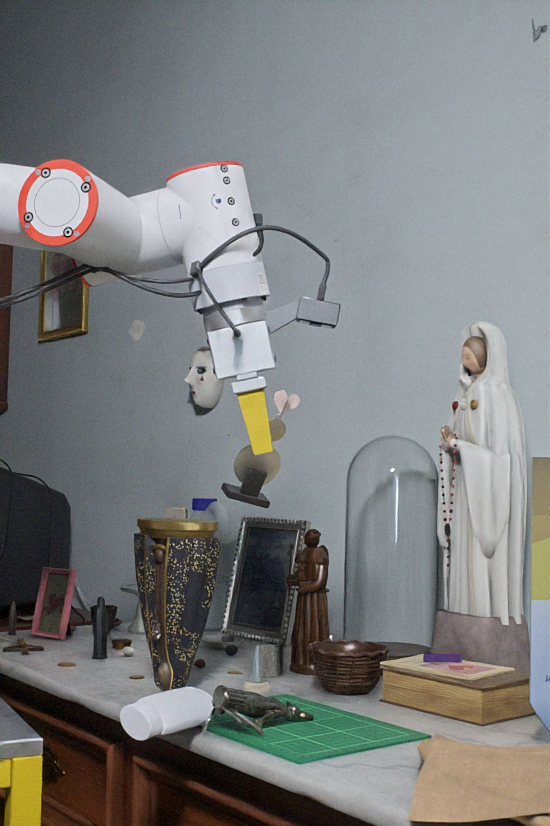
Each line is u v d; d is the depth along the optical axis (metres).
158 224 1.010
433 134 1.581
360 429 1.676
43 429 2.630
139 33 2.347
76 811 1.320
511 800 0.785
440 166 1.565
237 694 1.047
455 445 1.292
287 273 1.854
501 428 1.289
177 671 1.218
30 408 2.701
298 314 1.018
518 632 1.285
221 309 0.962
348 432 1.698
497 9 1.491
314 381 1.776
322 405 1.755
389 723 1.092
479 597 1.283
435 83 1.584
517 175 1.445
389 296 1.639
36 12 2.825
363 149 1.709
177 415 2.122
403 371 1.604
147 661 1.448
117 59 2.426
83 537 2.422
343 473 1.703
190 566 1.202
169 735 0.998
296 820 0.962
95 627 1.462
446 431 1.302
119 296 2.349
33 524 2.240
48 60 2.741
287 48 1.893
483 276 1.485
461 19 1.547
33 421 2.681
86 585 2.397
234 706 1.040
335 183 1.761
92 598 2.370
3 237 0.964
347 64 1.754
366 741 1.014
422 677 1.170
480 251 1.492
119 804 1.224
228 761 0.989
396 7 1.664
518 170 1.444
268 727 1.064
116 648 1.544
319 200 1.793
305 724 1.080
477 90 1.514
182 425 2.105
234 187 1.007
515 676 1.166
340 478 1.708
